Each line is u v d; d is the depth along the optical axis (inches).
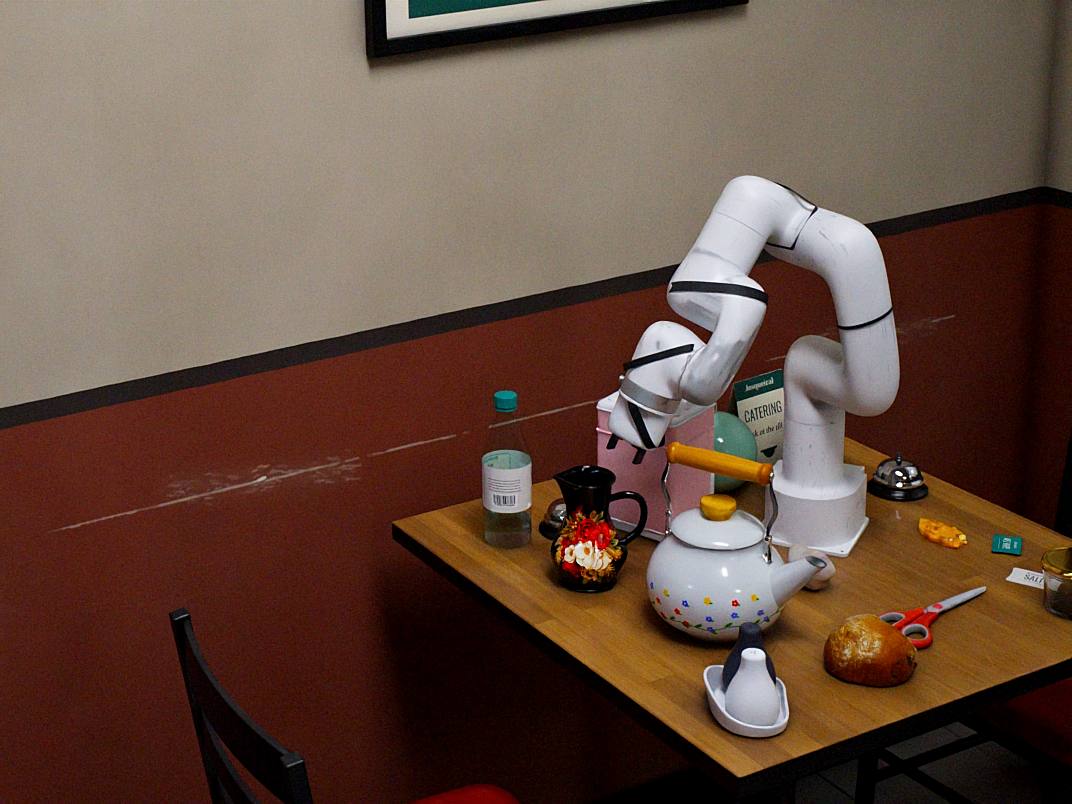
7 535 96.42
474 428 108.26
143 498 99.51
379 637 108.70
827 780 127.17
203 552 101.97
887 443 123.81
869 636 83.40
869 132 116.66
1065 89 121.87
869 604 90.80
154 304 97.11
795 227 91.44
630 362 91.63
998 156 122.22
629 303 111.25
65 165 93.09
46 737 100.26
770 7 110.81
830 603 91.12
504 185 105.23
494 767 115.00
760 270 115.28
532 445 110.46
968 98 119.79
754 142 112.68
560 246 107.98
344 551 106.17
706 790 123.56
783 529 97.38
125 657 101.31
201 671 82.94
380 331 103.79
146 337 97.35
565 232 107.91
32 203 92.78
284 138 98.26
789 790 98.51
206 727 87.10
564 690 116.10
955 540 96.37
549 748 116.67
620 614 91.21
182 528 101.02
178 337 98.20
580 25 103.87
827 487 96.64
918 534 97.96
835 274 89.31
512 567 96.82
